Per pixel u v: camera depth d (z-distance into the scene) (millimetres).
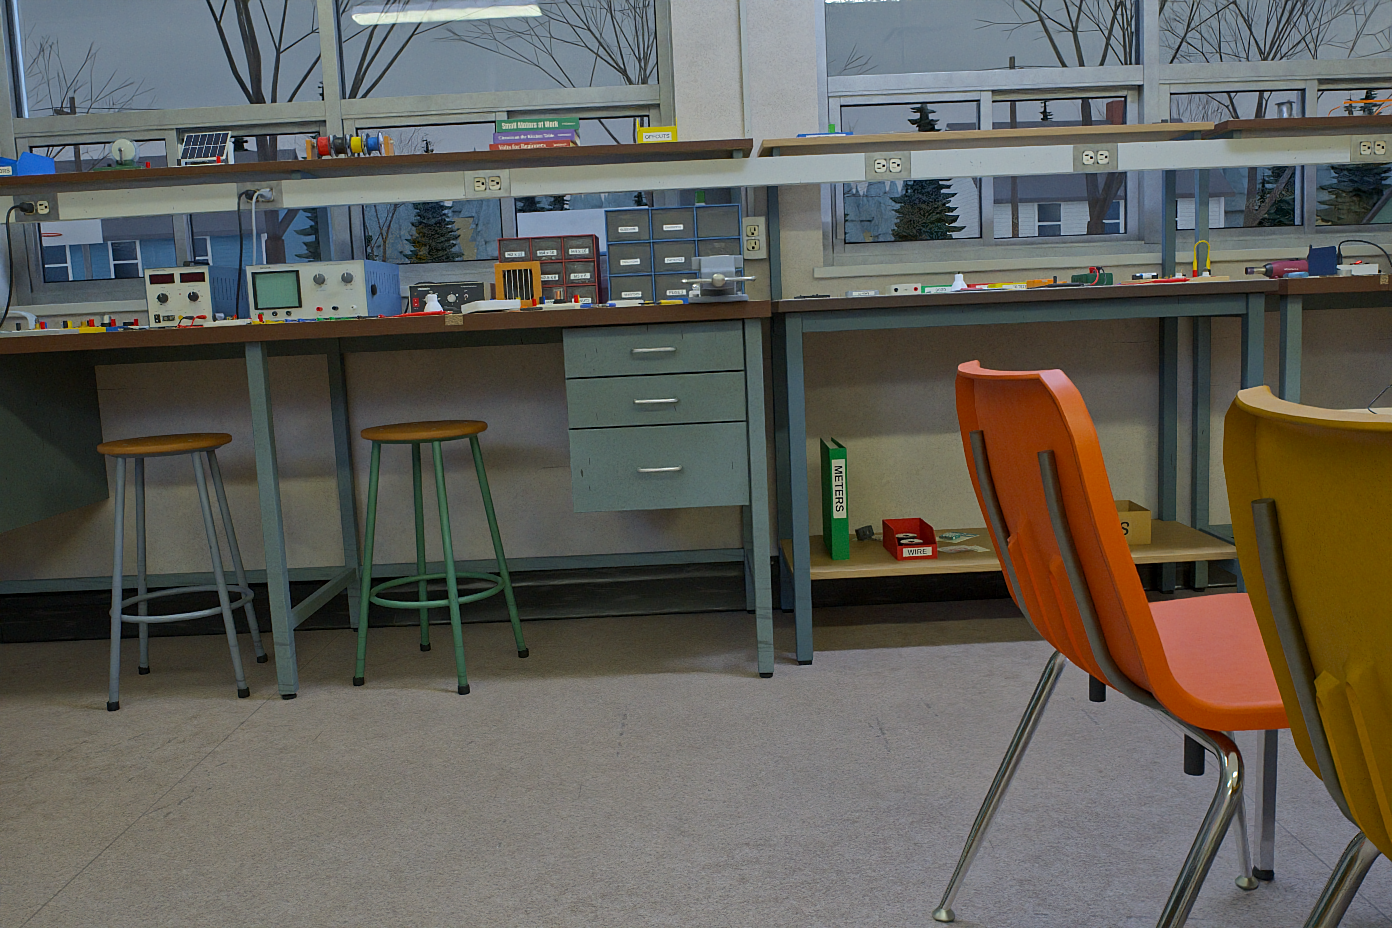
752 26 3209
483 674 2912
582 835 1976
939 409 3358
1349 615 780
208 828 2062
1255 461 933
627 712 2585
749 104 3224
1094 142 3186
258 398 2675
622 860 1878
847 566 2952
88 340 2612
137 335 2612
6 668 3139
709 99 3234
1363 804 849
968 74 3358
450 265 3421
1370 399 3368
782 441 3301
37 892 1840
